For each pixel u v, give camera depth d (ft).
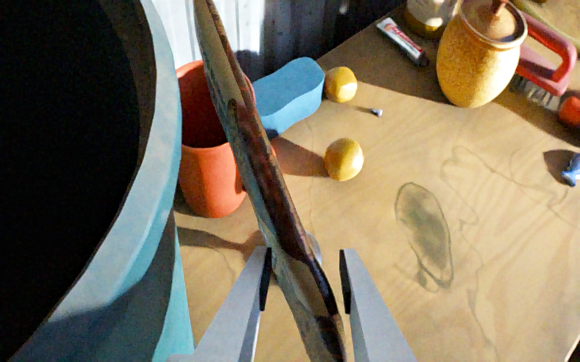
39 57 0.958
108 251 0.378
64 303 0.347
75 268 1.348
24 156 1.139
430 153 1.958
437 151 1.967
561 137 2.073
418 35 2.399
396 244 1.697
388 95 2.135
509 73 1.916
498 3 1.821
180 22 1.755
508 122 2.100
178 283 0.744
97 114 1.000
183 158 1.405
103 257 0.374
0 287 1.299
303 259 0.515
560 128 2.105
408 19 2.401
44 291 1.303
